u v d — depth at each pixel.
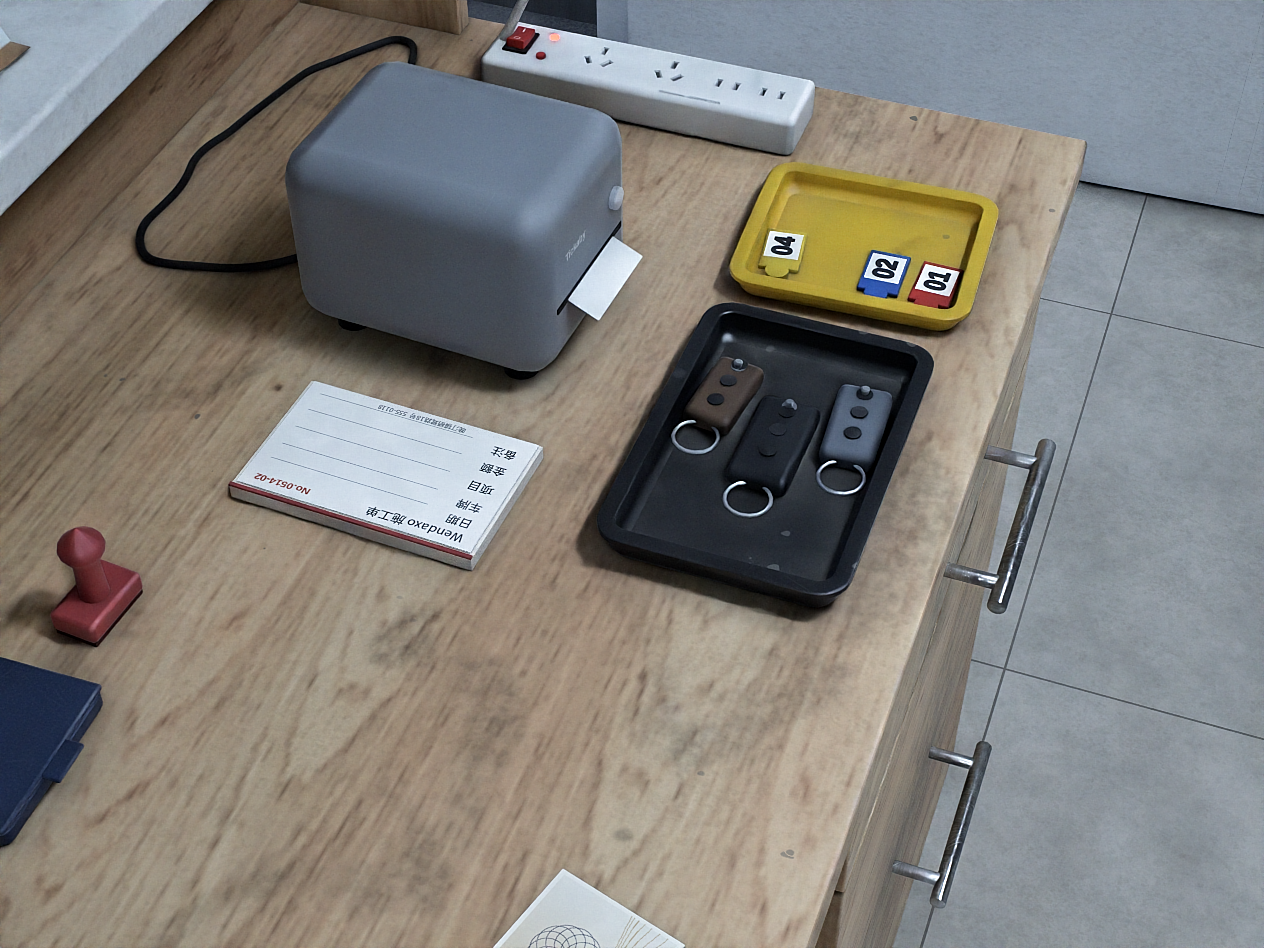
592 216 1.117
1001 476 1.478
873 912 1.337
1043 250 1.238
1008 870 1.801
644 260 1.232
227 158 1.312
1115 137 2.490
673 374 1.122
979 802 1.855
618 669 0.994
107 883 0.903
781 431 1.093
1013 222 1.259
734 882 0.902
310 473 1.082
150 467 1.100
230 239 1.249
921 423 1.124
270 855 0.914
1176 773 1.879
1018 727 1.919
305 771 0.949
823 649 1.003
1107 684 1.957
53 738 0.944
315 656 1.000
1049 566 2.073
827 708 0.975
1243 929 1.755
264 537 1.061
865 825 1.114
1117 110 2.462
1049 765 1.886
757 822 0.926
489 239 1.065
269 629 1.014
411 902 0.895
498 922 0.888
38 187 1.190
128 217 1.266
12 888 0.901
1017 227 1.255
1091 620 2.018
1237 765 1.885
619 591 1.032
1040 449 1.244
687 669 0.993
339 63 1.395
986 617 2.022
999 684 1.958
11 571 1.044
